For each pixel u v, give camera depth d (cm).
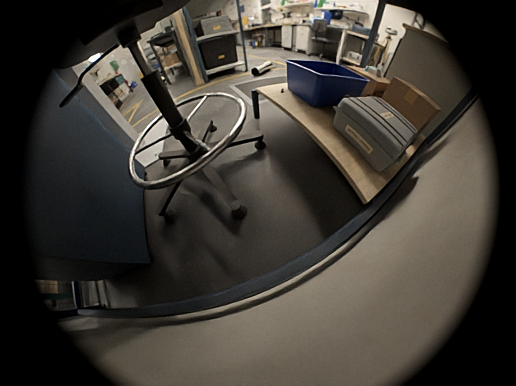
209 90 96.9
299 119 36.7
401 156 19.6
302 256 23.5
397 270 7.9
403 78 33.0
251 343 9.2
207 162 26.4
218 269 38.5
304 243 40.5
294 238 41.5
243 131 63.9
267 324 12.8
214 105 80.4
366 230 28.7
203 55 88.1
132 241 32.4
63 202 10.2
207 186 51.8
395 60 29.5
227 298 20.4
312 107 39.9
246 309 21.0
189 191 51.6
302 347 6.3
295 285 24.2
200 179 53.5
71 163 13.5
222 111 75.0
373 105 25.2
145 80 16.3
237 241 42.4
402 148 17.8
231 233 43.6
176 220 46.5
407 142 18.7
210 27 59.5
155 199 51.4
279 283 30.1
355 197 45.3
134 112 117.2
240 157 56.6
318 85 30.8
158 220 46.9
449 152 12.5
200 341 11.0
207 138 64.2
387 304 5.4
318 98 35.7
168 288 34.9
